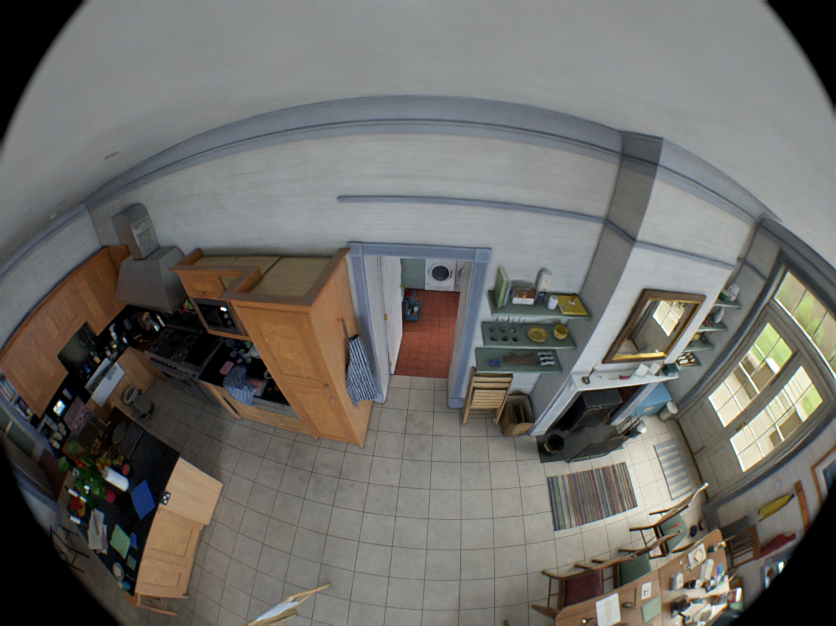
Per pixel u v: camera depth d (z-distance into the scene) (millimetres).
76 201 948
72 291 1294
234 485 1931
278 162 1515
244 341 2474
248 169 1533
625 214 1371
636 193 1233
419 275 5024
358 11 222
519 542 1704
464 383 2817
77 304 1391
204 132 1126
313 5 181
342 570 1445
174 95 315
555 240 1759
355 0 189
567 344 2012
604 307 1632
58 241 1022
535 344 2019
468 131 1369
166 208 1680
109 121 207
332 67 507
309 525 1784
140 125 375
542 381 2607
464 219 1728
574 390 2152
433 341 4087
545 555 1535
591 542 1531
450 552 1677
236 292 1365
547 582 1278
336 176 1585
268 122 1291
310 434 2523
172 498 1129
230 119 982
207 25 132
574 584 995
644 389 2214
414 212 1720
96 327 1751
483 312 2196
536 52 345
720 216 1044
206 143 1335
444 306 4836
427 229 1789
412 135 1416
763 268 1226
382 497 2148
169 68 185
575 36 229
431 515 2008
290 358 1683
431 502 2126
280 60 369
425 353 3874
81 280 1462
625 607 535
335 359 1826
